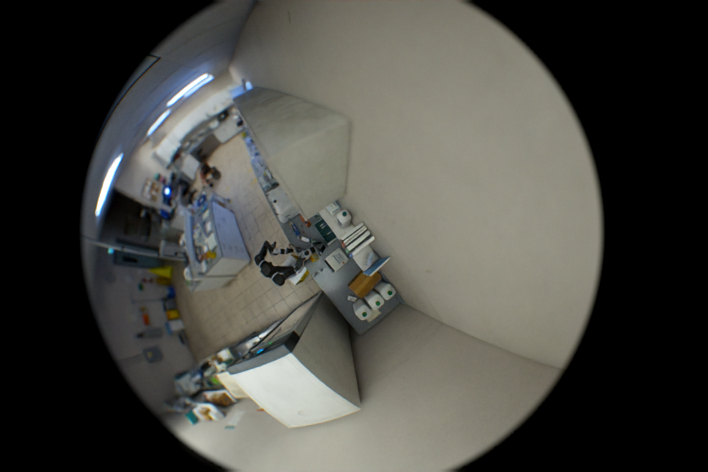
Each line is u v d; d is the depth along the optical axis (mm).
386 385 411
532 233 72
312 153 372
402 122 214
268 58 250
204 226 1468
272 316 1944
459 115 106
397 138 261
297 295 2088
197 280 1216
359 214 855
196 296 1852
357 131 355
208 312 1786
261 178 1580
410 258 597
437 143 184
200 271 1195
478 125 90
